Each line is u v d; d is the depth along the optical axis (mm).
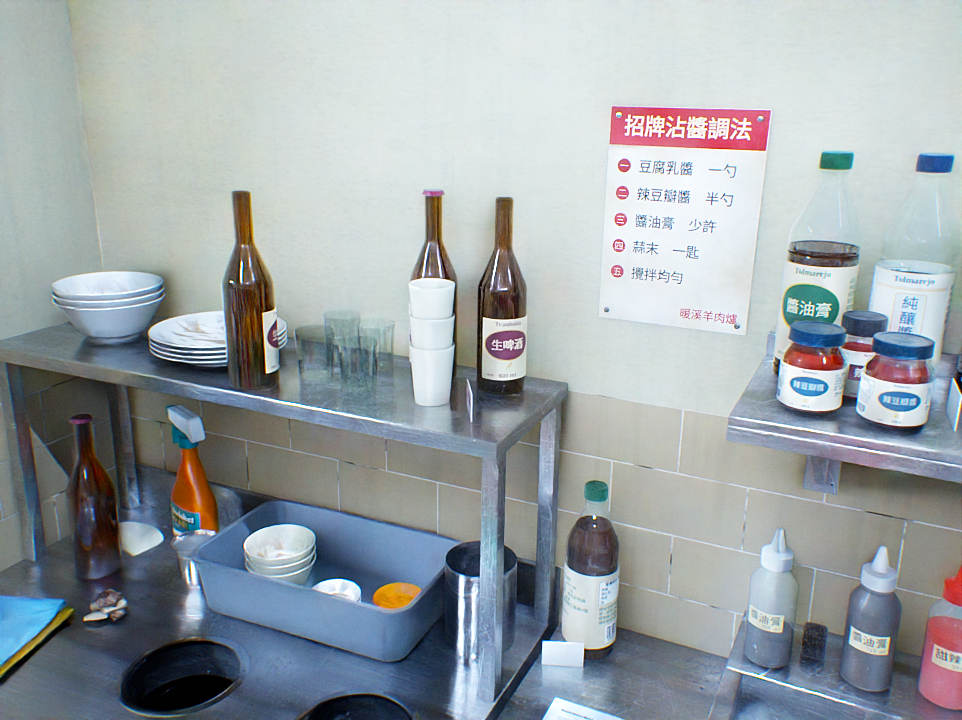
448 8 1315
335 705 1308
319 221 1509
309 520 1640
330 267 1525
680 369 1317
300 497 1696
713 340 1285
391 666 1372
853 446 976
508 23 1284
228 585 1457
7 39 1512
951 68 1083
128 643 1423
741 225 1220
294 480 1691
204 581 1479
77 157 1657
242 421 1704
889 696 1190
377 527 1584
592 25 1237
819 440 989
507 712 1282
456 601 1373
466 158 1367
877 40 1105
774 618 1207
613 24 1225
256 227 1566
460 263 1420
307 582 1581
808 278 1088
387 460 1587
